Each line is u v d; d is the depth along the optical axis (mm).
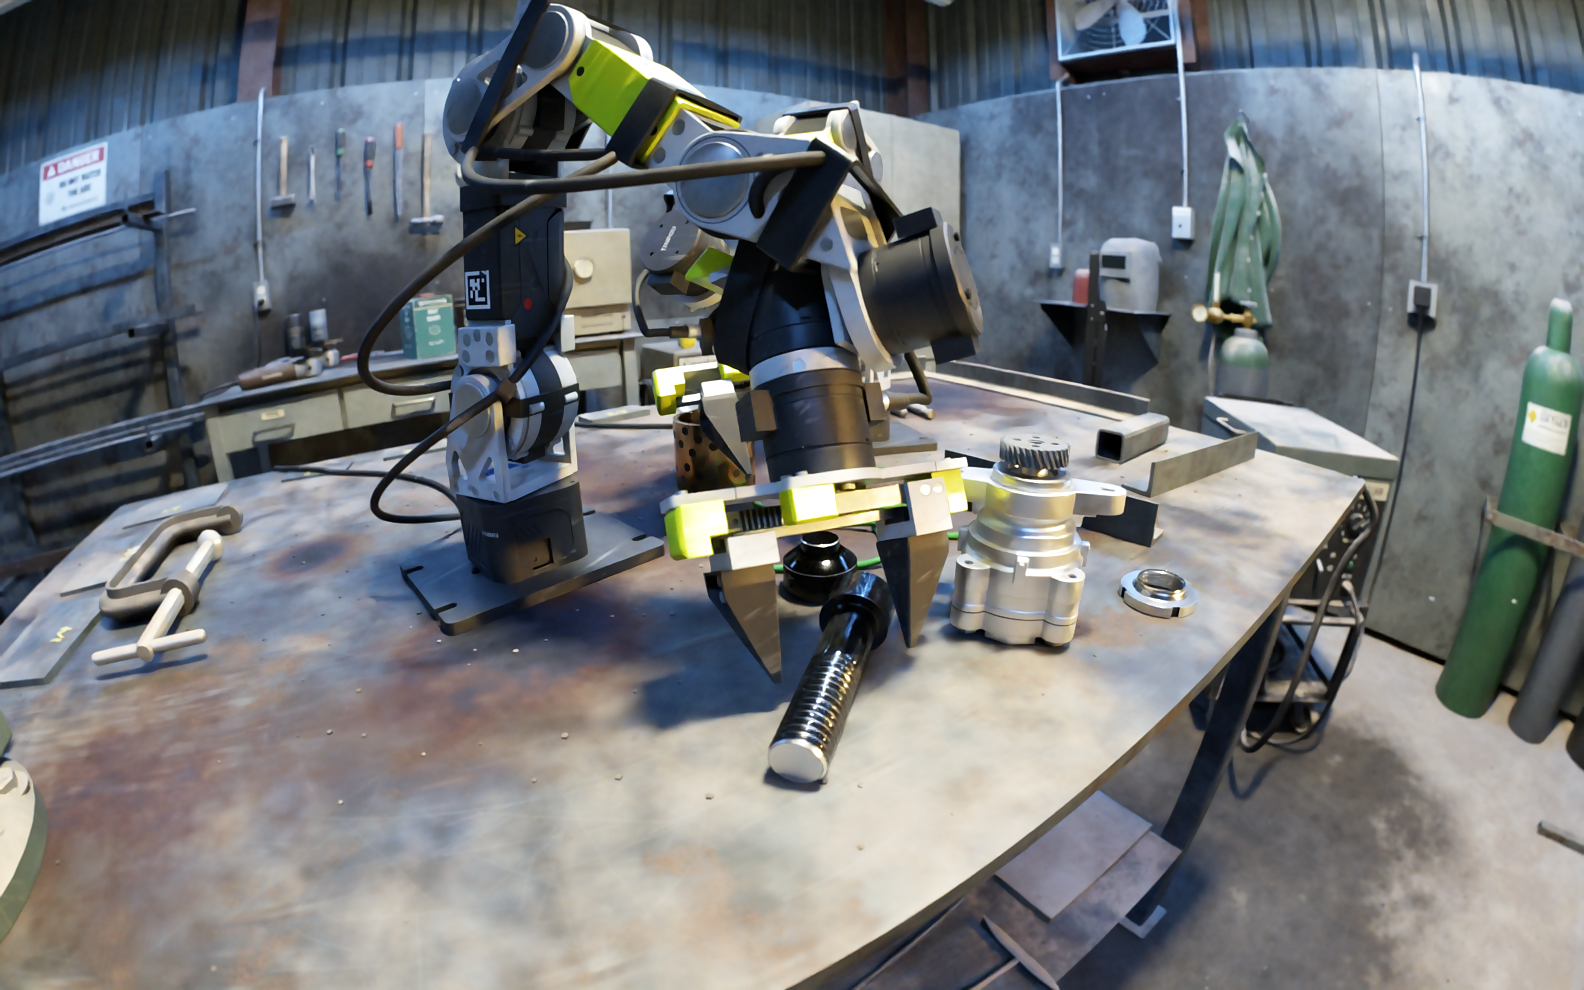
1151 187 2145
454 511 579
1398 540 1554
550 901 194
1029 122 2544
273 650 328
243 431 1440
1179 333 2205
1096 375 1852
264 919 151
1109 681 320
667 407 477
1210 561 452
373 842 205
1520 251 992
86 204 1223
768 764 274
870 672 343
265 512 570
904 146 2688
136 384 1558
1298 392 1827
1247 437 702
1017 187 2703
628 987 163
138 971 100
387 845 205
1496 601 1084
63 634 276
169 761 211
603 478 673
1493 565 1108
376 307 2087
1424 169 1202
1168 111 1976
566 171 2354
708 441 595
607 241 1974
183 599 346
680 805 248
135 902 128
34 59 862
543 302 400
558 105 349
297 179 1760
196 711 255
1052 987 633
